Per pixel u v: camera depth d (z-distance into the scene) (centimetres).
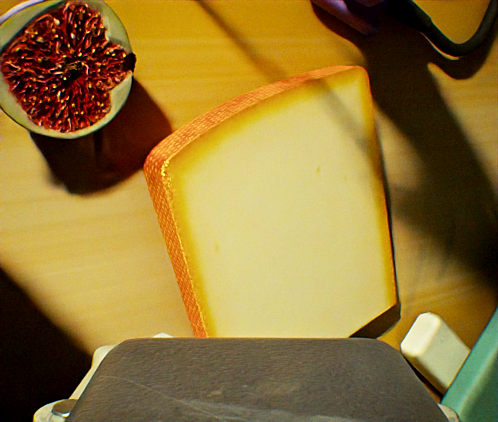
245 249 32.2
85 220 29.6
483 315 45.1
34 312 29.0
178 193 29.7
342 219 35.3
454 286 43.1
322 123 33.3
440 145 40.4
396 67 37.6
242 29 32.1
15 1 26.6
